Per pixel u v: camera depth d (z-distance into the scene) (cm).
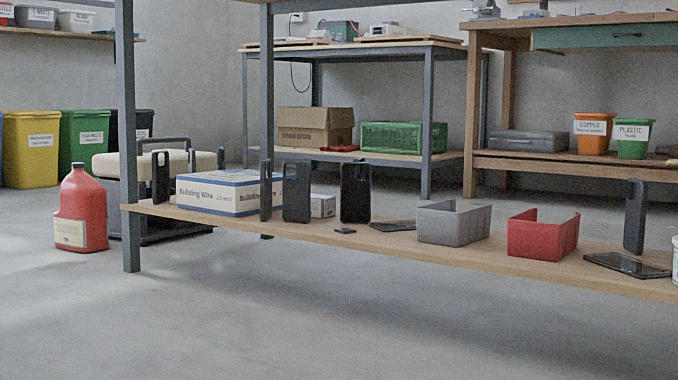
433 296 172.2
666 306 164.9
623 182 346.4
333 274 192.5
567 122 360.1
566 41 302.3
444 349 135.9
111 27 419.1
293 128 402.3
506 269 123.1
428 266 202.7
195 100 482.0
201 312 157.4
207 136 494.8
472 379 121.4
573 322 152.8
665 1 325.1
